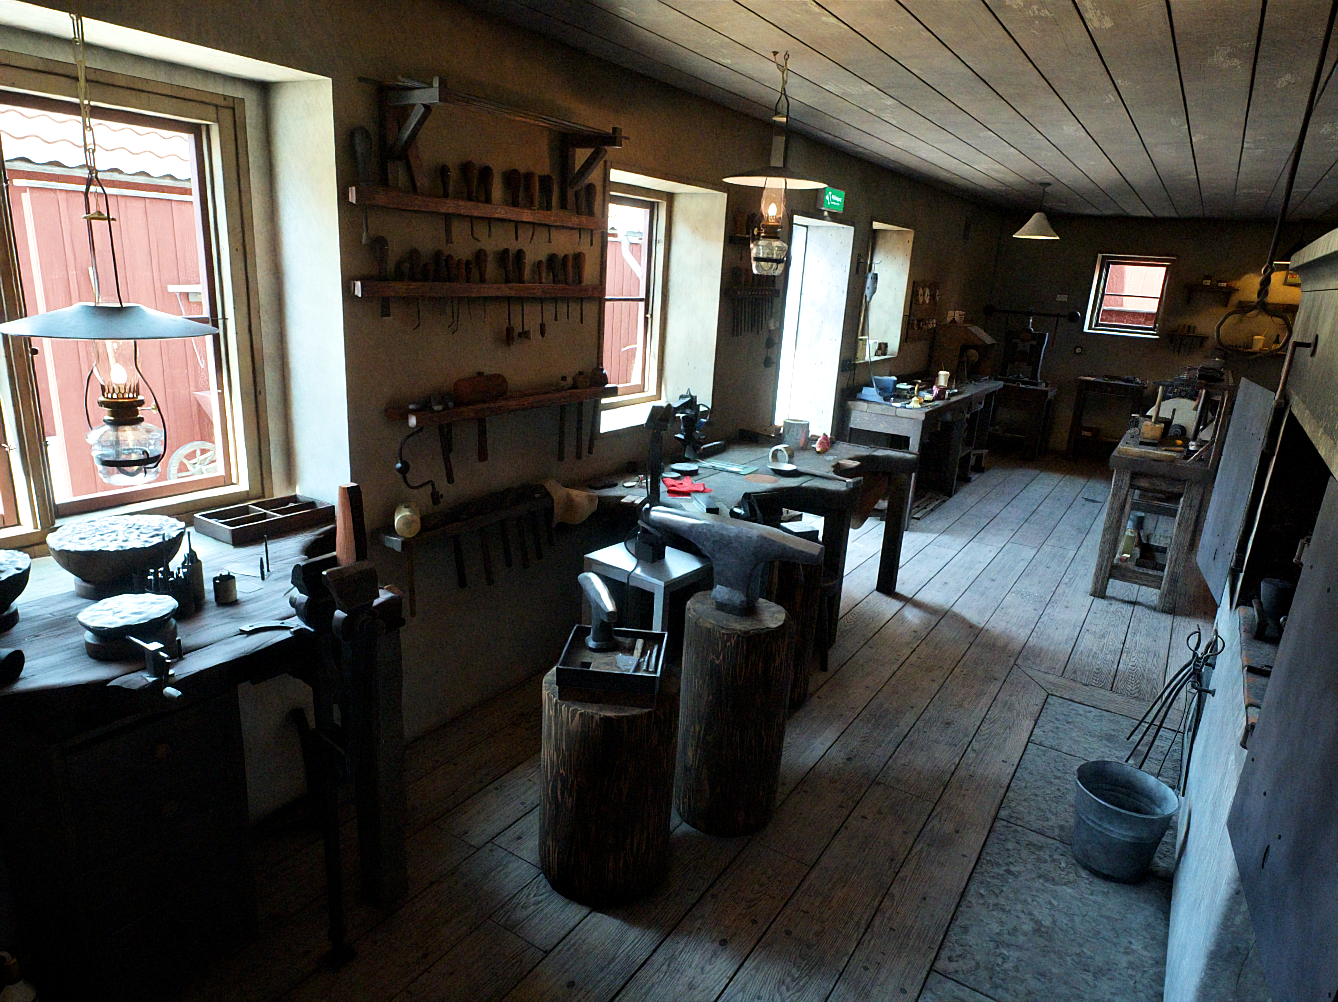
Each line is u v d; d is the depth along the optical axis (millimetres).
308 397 2602
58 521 2230
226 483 2637
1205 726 2696
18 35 1919
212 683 1693
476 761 2942
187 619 1874
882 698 3570
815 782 2952
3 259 1982
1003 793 2961
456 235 2735
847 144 4859
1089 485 7691
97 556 1868
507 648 3385
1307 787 1271
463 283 2735
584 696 2197
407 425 2722
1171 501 6031
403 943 2157
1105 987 2167
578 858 2282
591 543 3736
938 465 7596
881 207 5924
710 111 3847
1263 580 2561
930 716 3449
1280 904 1294
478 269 2845
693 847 2582
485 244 2849
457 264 2724
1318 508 2507
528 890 2364
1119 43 2523
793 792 2888
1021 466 8302
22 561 1801
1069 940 2316
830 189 5024
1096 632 4406
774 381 5006
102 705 1620
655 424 3033
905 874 2527
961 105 3567
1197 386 4388
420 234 2613
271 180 2482
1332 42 2377
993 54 2736
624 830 2252
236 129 2371
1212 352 8267
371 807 2180
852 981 2133
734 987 2092
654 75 3383
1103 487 7650
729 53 2954
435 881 2380
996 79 3070
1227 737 2114
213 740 1932
